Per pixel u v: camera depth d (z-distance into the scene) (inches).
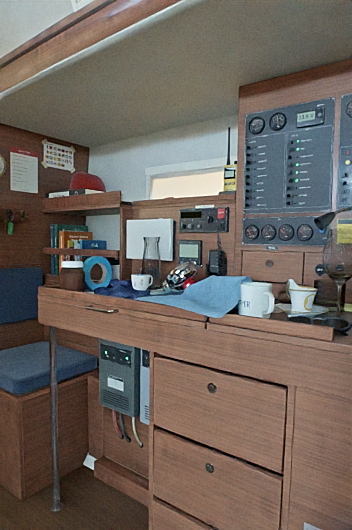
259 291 33.89
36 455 55.40
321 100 44.73
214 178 63.49
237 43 40.54
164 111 61.44
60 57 43.59
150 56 43.41
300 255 47.46
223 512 34.03
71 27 41.23
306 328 28.50
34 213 73.38
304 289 38.30
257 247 50.92
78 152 81.32
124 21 36.87
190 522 36.42
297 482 29.72
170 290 50.83
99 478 59.33
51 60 44.53
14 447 53.77
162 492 38.42
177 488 37.17
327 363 27.80
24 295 70.66
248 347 31.65
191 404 35.55
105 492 56.25
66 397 59.58
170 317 36.31
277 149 48.36
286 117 47.41
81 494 55.61
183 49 41.85
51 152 75.62
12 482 54.83
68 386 59.80
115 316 41.08
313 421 28.72
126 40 39.94
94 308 41.00
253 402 31.63
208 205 55.15
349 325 29.40
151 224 59.56
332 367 27.59
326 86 44.40
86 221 84.10
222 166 61.87
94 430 62.68
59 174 77.64
